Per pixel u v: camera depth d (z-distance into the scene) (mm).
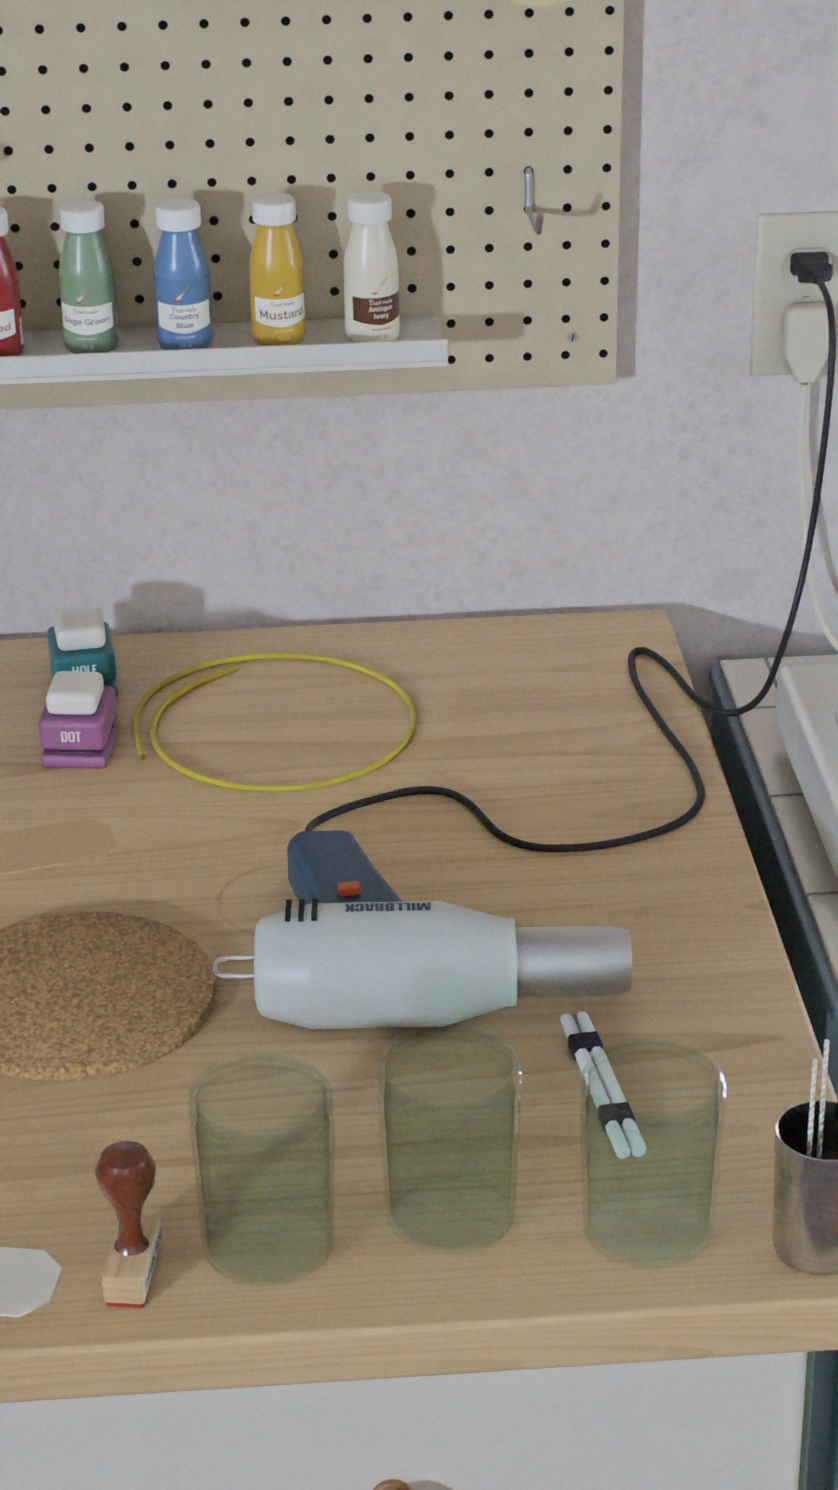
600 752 1800
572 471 1948
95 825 1725
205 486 1931
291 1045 1521
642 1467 1414
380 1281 1349
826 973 1661
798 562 1995
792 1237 1344
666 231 1870
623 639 1938
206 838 1712
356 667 1901
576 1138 1445
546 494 1955
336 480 1937
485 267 1847
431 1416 1387
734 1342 1340
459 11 1765
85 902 1650
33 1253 1369
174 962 1579
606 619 1966
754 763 1878
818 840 1779
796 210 1870
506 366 1881
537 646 1931
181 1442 1382
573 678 1889
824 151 1852
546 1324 1326
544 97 1795
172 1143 1446
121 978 1566
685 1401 1395
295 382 1875
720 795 1750
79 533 1941
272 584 1971
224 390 1873
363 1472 1401
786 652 2029
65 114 1776
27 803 1752
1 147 1783
